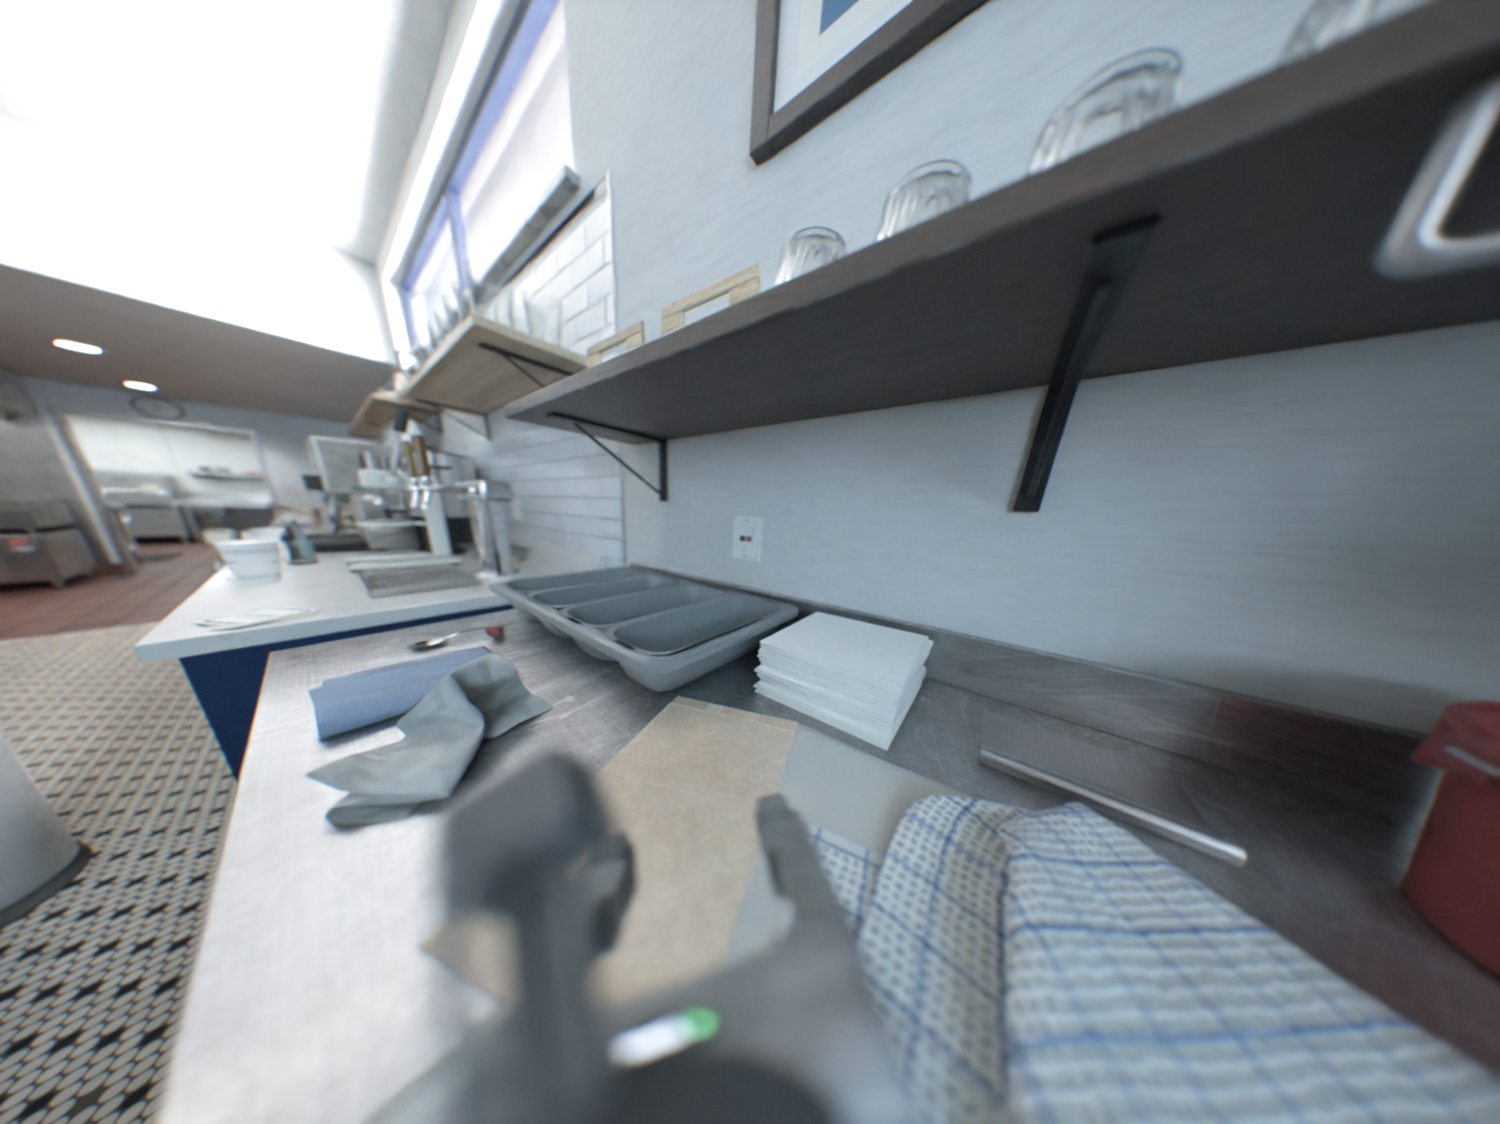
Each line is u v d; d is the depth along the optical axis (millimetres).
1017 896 173
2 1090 491
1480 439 233
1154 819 243
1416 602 258
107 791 973
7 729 1197
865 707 328
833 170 447
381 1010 146
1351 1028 143
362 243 1891
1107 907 179
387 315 2129
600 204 739
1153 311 227
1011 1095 120
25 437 2887
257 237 1757
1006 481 396
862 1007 63
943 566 453
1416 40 105
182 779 1024
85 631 2008
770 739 327
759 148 480
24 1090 491
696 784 267
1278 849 239
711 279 596
